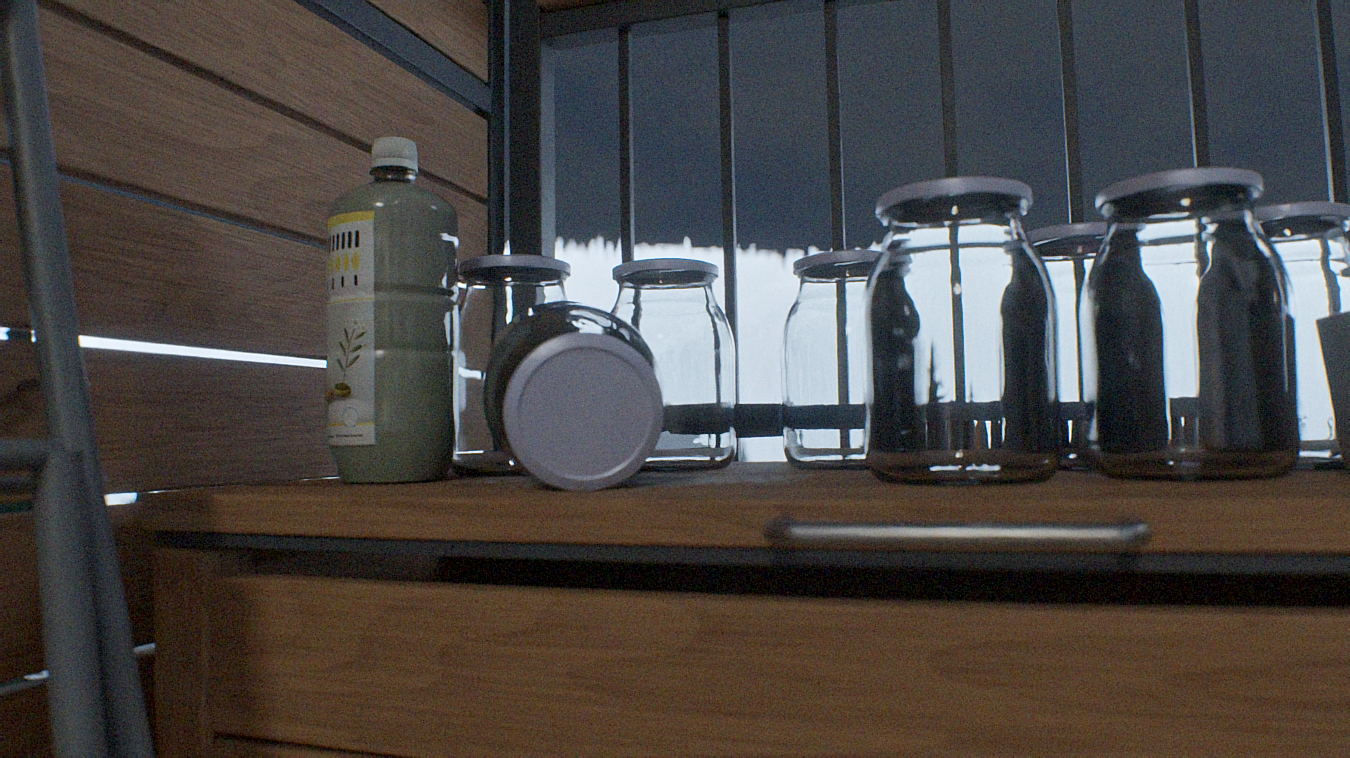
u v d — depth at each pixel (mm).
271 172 674
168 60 595
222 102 628
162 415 573
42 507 358
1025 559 379
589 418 482
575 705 436
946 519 386
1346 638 342
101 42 534
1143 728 362
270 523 489
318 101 727
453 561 782
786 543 369
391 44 820
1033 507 375
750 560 414
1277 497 351
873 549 396
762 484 516
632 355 482
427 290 588
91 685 359
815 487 483
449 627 458
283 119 687
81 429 398
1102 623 369
